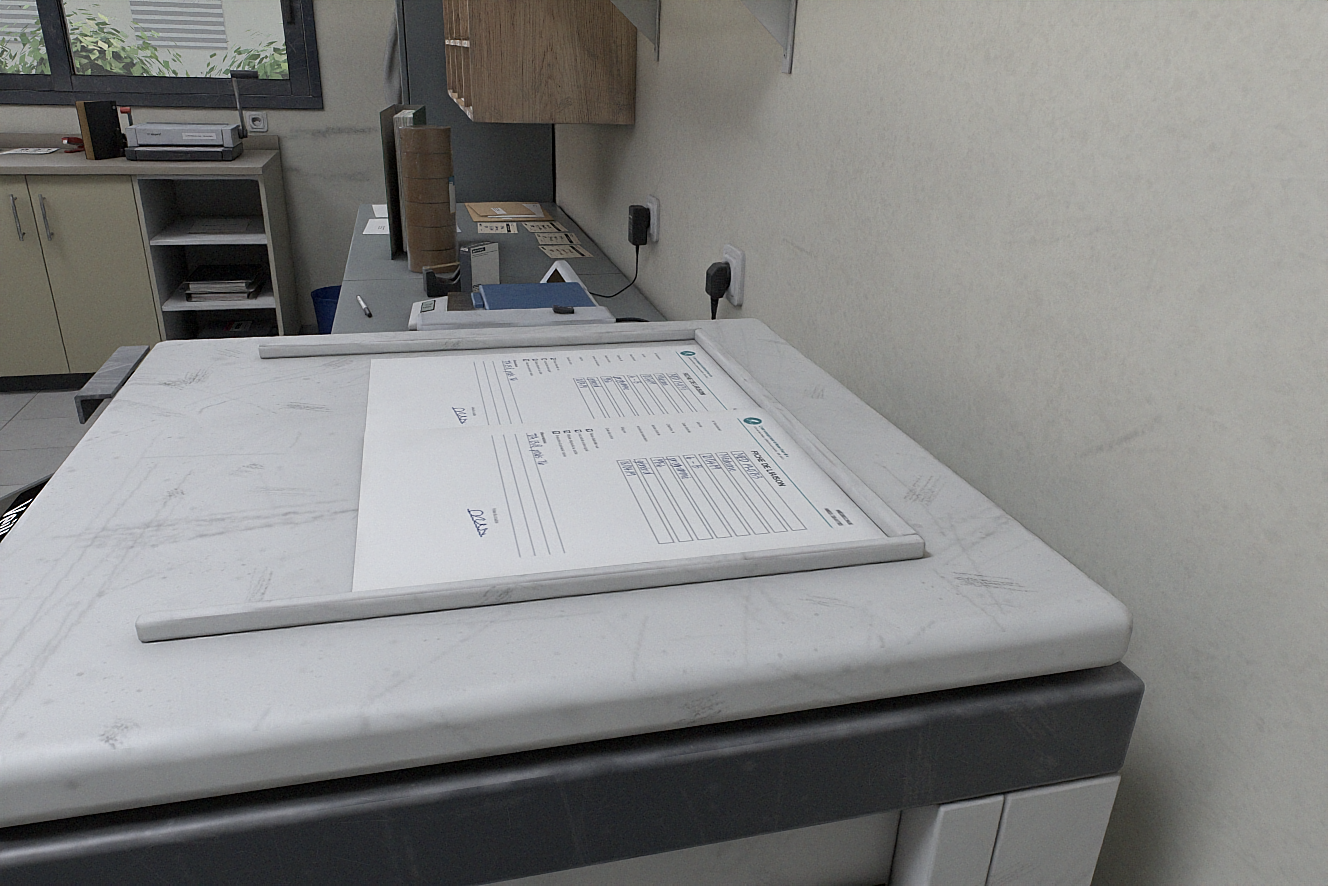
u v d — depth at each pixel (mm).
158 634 431
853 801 480
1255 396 544
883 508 557
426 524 543
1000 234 769
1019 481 767
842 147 1035
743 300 1384
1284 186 517
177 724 383
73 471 597
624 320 1745
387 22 4070
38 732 376
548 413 715
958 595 493
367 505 562
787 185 1193
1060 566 524
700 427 692
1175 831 628
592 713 421
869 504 567
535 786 425
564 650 437
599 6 1845
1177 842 627
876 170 964
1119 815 680
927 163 869
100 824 390
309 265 4378
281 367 795
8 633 436
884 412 984
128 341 3743
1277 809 549
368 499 569
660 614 468
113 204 3542
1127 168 628
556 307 1209
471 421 694
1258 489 547
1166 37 588
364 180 4294
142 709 390
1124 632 486
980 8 773
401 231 2354
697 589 490
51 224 3517
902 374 942
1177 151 586
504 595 468
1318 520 511
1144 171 614
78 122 3931
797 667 442
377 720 396
